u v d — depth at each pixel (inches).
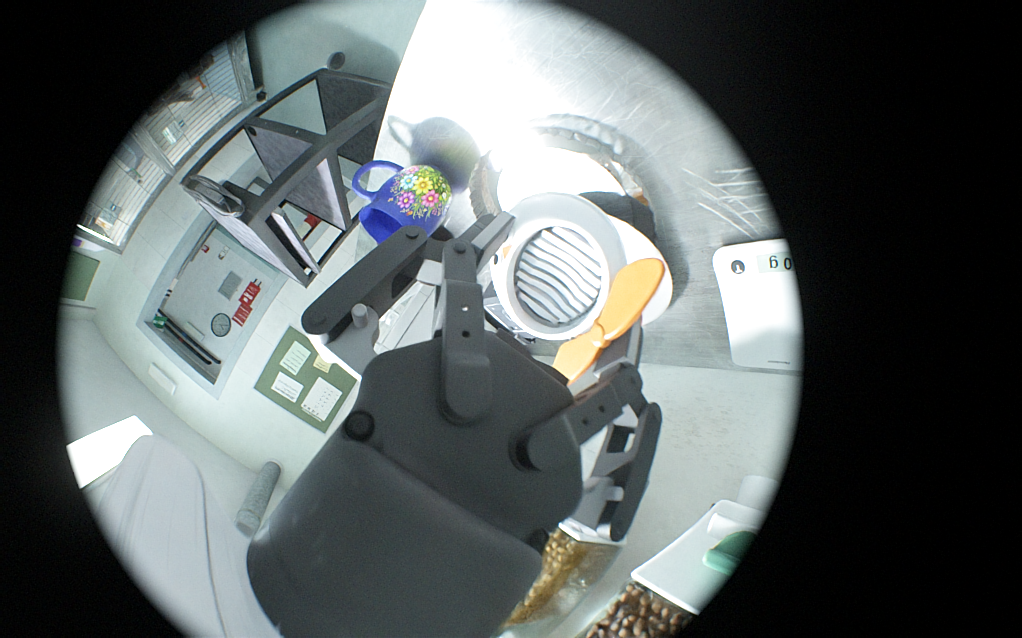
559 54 3.64
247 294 104.55
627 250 8.51
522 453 2.51
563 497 2.56
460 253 3.63
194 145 33.83
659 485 10.38
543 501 2.52
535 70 4.69
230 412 62.83
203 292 97.16
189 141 33.48
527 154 8.52
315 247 69.55
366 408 2.69
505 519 2.38
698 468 8.59
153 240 48.79
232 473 56.37
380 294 3.53
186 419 57.17
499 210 12.78
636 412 3.29
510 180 10.45
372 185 16.52
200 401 59.16
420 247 3.64
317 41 23.26
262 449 66.33
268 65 29.87
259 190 102.58
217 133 39.77
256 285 105.94
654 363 15.05
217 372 101.93
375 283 3.24
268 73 32.88
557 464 2.38
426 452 2.60
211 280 98.34
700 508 7.13
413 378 2.88
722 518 3.41
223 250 98.29
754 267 4.00
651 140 4.49
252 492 48.49
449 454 2.62
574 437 2.60
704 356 10.34
